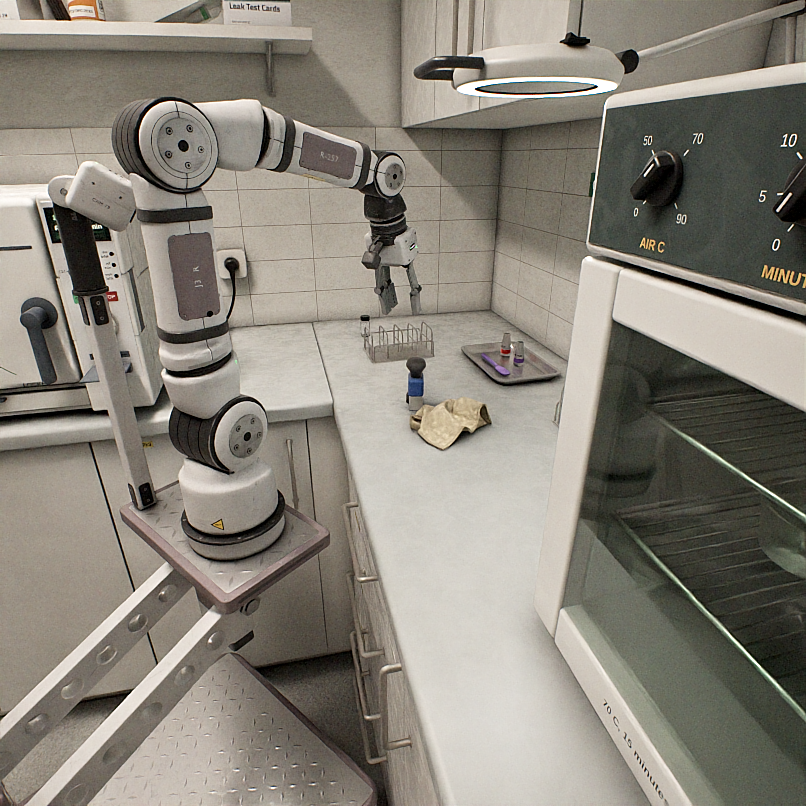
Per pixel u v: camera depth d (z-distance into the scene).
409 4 1.287
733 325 0.279
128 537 1.166
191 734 1.108
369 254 0.874
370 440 0.962
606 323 0.393
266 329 1.588
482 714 0.485
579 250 1.223
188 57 1.302
